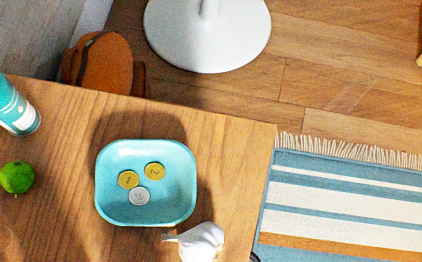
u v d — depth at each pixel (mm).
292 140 1519
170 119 665
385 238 1453
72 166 641
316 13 1636
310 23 1625
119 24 1581
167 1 1580
